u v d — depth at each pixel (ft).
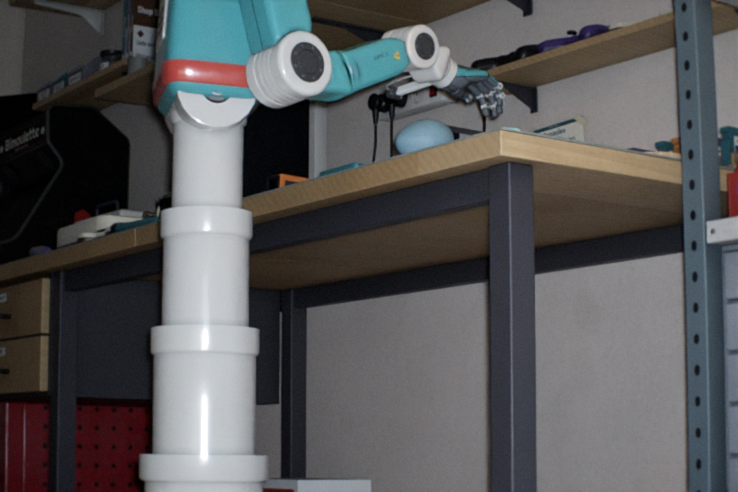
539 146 5.812
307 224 6.989
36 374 9.284
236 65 5.981
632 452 7.810
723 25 7.375
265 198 7.082
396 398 9.565
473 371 8.966
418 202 6.296
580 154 5.940
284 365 10.232
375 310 9.841
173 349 5.881
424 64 6.218
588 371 8.145
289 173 9.869
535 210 6.970
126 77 11.133
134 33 12.195
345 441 9.995
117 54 12.739
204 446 5.812
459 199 6.071
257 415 10.945
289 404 10.138
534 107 8.681
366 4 9.198
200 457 5.749
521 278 5.759
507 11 8.992
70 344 9.218
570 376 8.259
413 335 9.478
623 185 6.318
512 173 5.798
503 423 5.682
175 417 5.849
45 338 9.286
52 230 12.068
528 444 5.678
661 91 7.872
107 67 12.332
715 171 5.985
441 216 7.148
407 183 6.283
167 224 6.033
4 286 10.177
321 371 10.303
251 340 5.986
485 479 8.777
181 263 5.972
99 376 9.468
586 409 8.130
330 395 10.190
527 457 5.667
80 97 13.165
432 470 9.197
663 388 7.673
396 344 9.619
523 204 5.812
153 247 8.220
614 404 7.956
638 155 6.141
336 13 9.388
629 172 6.096
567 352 8.298
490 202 5.866
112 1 13.561
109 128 12.492
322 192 6.681
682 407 7.550
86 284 8.967
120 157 12.521
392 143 9.489
